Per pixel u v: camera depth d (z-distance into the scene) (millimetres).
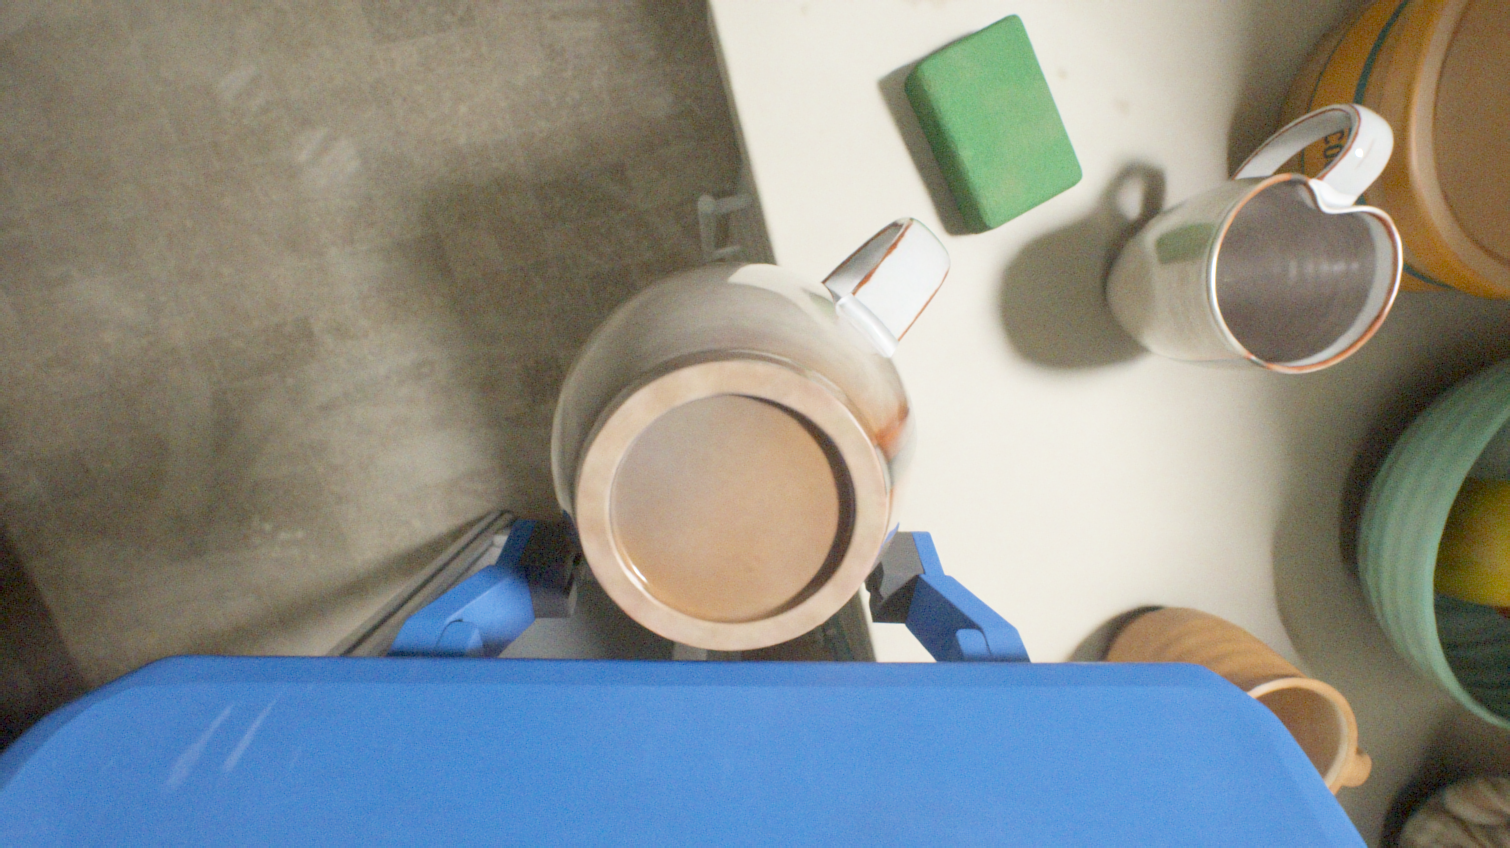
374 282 1130
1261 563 408
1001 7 329
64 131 1034
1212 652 338
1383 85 301
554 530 148
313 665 104
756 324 110
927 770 98
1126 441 381
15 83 1014
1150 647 360
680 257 1189
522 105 1111
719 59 331
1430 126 286
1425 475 340
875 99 329
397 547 1214
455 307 1154
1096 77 342
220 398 1131
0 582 1137
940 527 375
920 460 366
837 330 120
